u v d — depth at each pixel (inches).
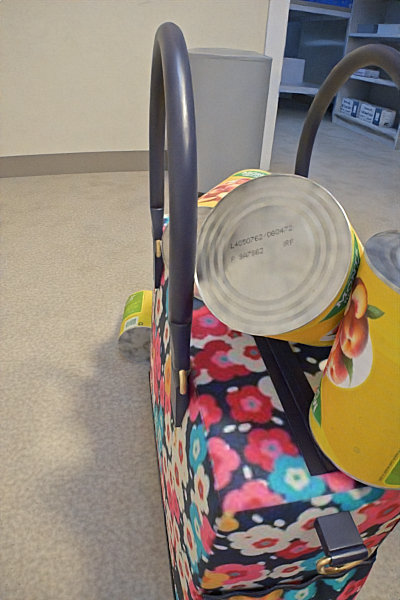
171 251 7.19
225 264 7.38
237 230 7.34
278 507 6.87
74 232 39.80
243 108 43.10
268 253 6.96
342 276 6.26
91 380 23.39
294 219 6.80
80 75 48.68
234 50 40.87
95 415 21.27
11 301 29.46
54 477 17.96
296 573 8.99
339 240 6.36
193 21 47.51
